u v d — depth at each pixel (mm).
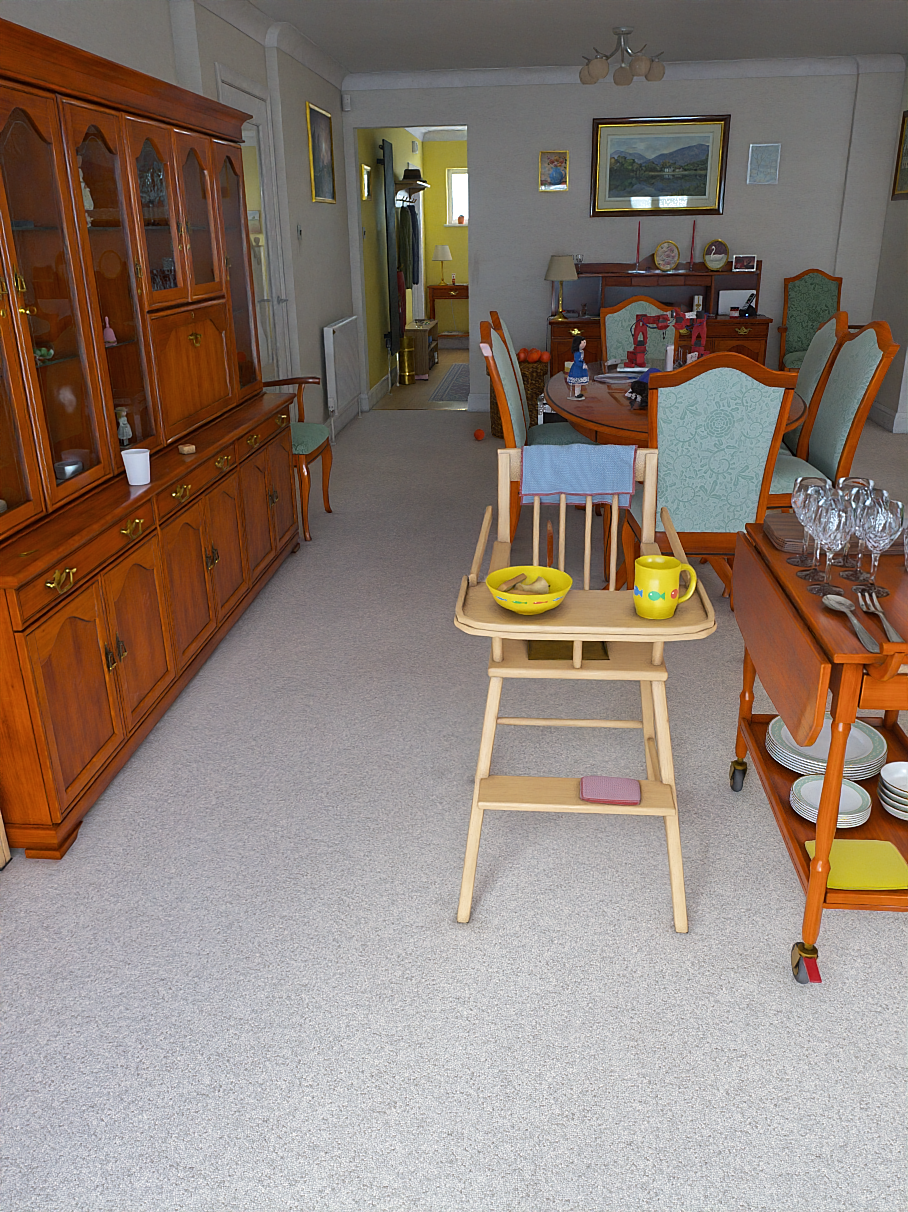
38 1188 1506
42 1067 1726
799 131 6942
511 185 7245
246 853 2312
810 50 6424
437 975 1922
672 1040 1758
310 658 3365
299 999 1868
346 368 7011
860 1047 1736
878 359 3524
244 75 5043
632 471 2134
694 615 1716
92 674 2451
